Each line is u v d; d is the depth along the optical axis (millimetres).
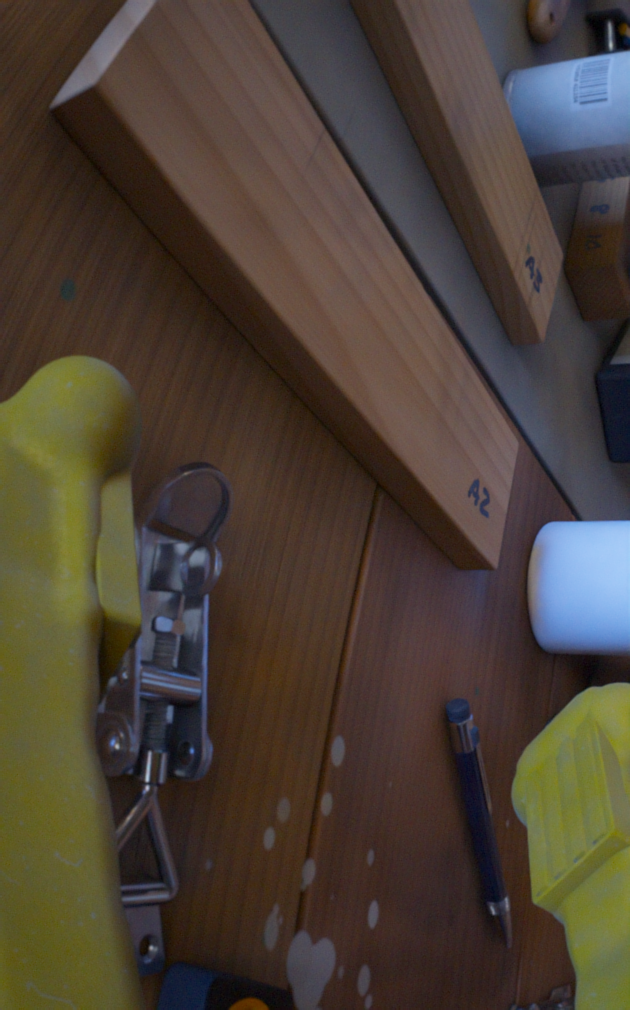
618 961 122
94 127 158
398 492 315
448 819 365
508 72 421
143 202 181
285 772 254
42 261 158
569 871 138
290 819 255
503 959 422
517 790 166
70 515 86
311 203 233
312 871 264
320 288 240
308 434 267
